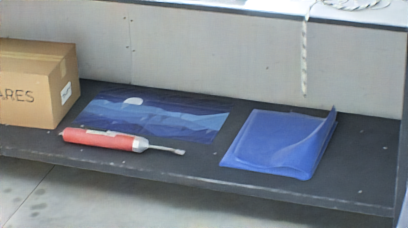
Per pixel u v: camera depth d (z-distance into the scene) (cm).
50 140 384.2
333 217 367.1
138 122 393.1
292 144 370.3
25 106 390.2
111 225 370.0
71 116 400.4
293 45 391.8
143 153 372.3
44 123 391.5
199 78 414.8
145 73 423.2
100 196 387.6
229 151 368.9
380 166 355.8
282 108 397.6
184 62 413.7
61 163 375.3
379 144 369.3
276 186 348.0
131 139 370.7
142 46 417.3
